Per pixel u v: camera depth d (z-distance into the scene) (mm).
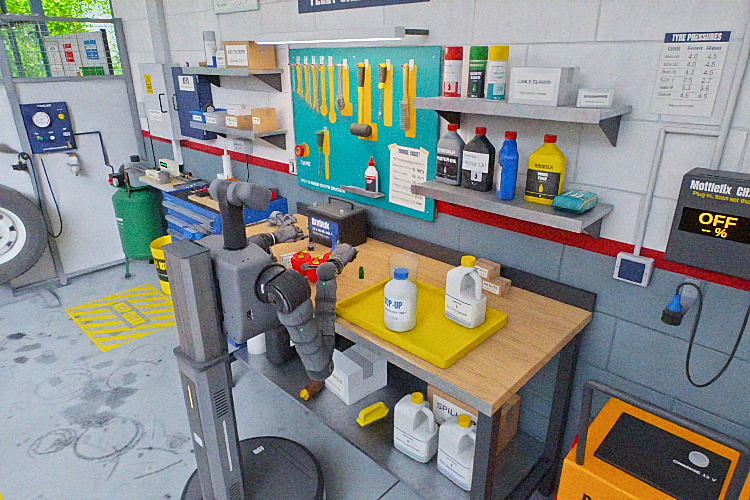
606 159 1585
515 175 1628
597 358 1801
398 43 2036
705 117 1369
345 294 1889
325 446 2352
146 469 2229
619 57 1477
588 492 1396
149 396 2706
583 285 1760
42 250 3583
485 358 1487
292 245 2377
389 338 1565
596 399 1850
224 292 1418
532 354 1505
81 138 3863
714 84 1330
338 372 2275
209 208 2756
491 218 1954
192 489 1811
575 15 1530
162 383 2812
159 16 3322
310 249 2304
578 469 1399
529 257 1883
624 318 1688
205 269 1362
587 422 1313
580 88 1473
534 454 1995
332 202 2436
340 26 2237
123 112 4037
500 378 1395
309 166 2637
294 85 2477
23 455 2313
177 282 1368
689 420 1101
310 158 2611
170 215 3049
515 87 1550
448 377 1401
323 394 2356
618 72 1490
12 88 3448
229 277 1370
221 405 1510
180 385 2794
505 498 1801
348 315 1686
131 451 2331
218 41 2971
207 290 1384
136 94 4035
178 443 2377
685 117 1402
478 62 1669
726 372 1511
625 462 1395
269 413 2571
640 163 1518
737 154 1341
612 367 1769
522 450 2015
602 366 1796
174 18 3262
